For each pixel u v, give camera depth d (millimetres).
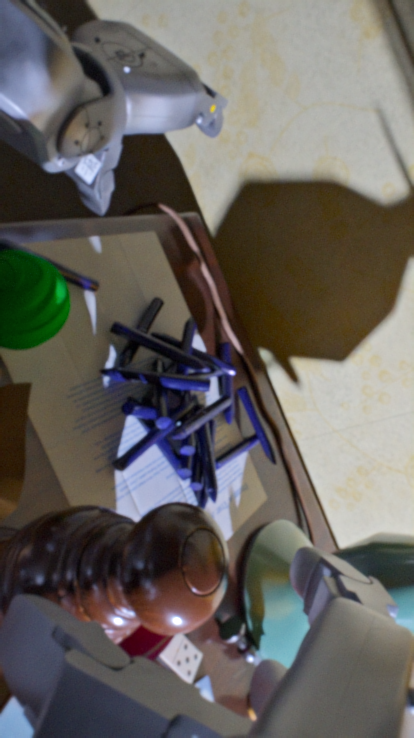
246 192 641
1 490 324
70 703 152
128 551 240
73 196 754
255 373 640
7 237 423
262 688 261
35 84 270
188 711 152
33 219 796
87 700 151
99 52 357
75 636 168
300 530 606
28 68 265
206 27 611
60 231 466
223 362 541
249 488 572
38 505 383
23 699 170
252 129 618
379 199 578
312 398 675
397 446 642
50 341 427
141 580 233
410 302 591
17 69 263
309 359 663
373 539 504
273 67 590
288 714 139
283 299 656
